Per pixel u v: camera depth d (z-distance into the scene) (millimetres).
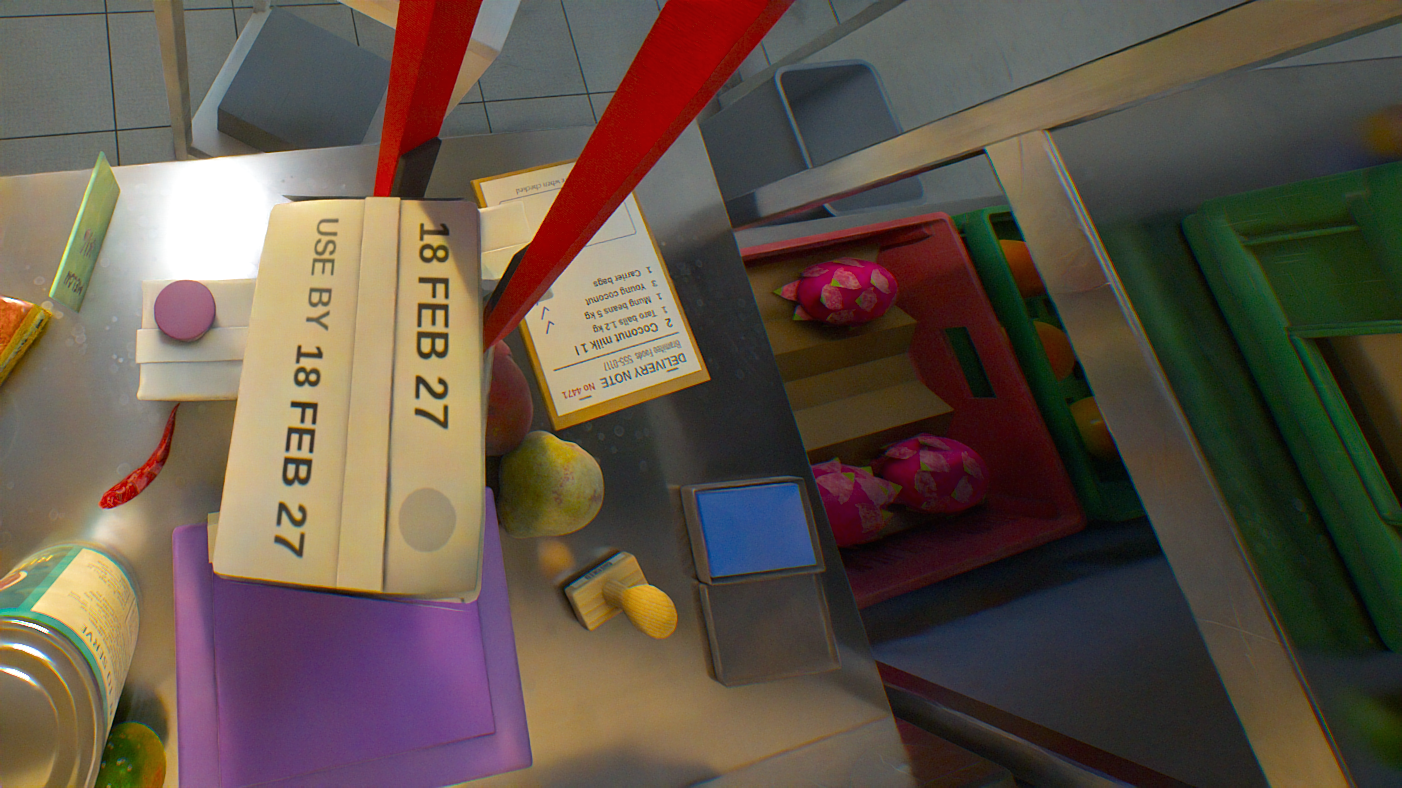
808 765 471
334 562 97
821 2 1898
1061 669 580
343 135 1152
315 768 343
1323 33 299
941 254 813
